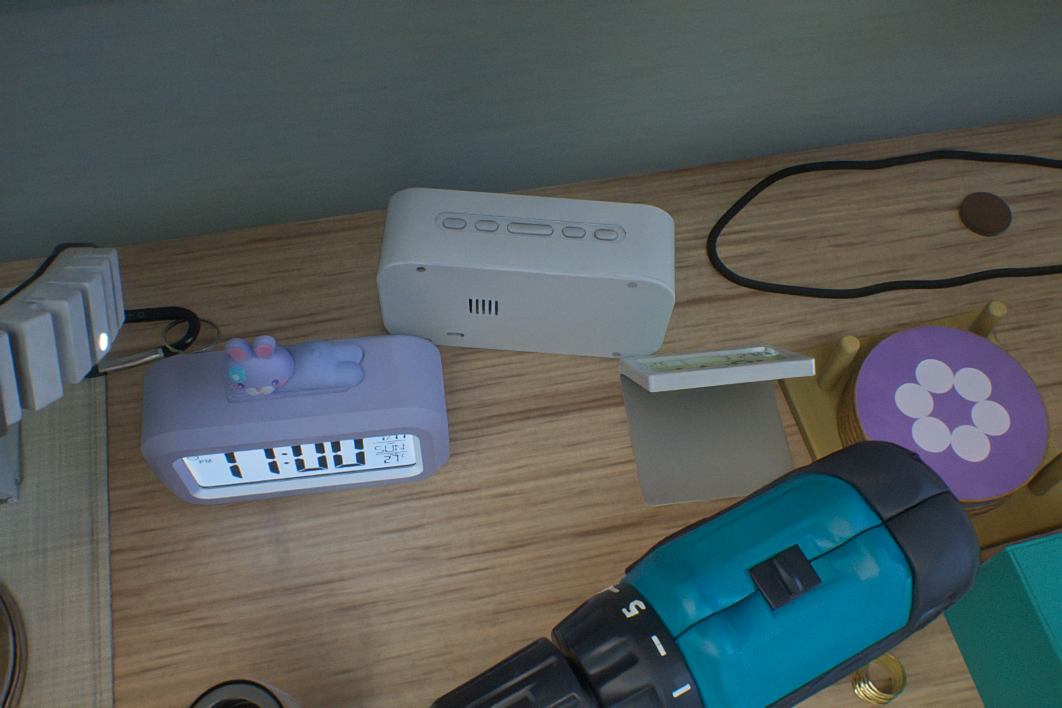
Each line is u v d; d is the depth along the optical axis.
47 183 0.535
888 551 0.296
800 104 0.605
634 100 0.573
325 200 0.592
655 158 0.621
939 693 0.494
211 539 0.513
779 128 0.621
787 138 0.631
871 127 0.639
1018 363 0.536
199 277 0.583
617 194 0.623
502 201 0.518
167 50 0.477
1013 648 0.457
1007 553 0.446
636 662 0.282
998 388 0.528
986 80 0.622
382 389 0.468
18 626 0.480
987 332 0.548
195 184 0.558
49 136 0.507
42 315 0.260
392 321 0.547
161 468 0.469
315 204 0.593
